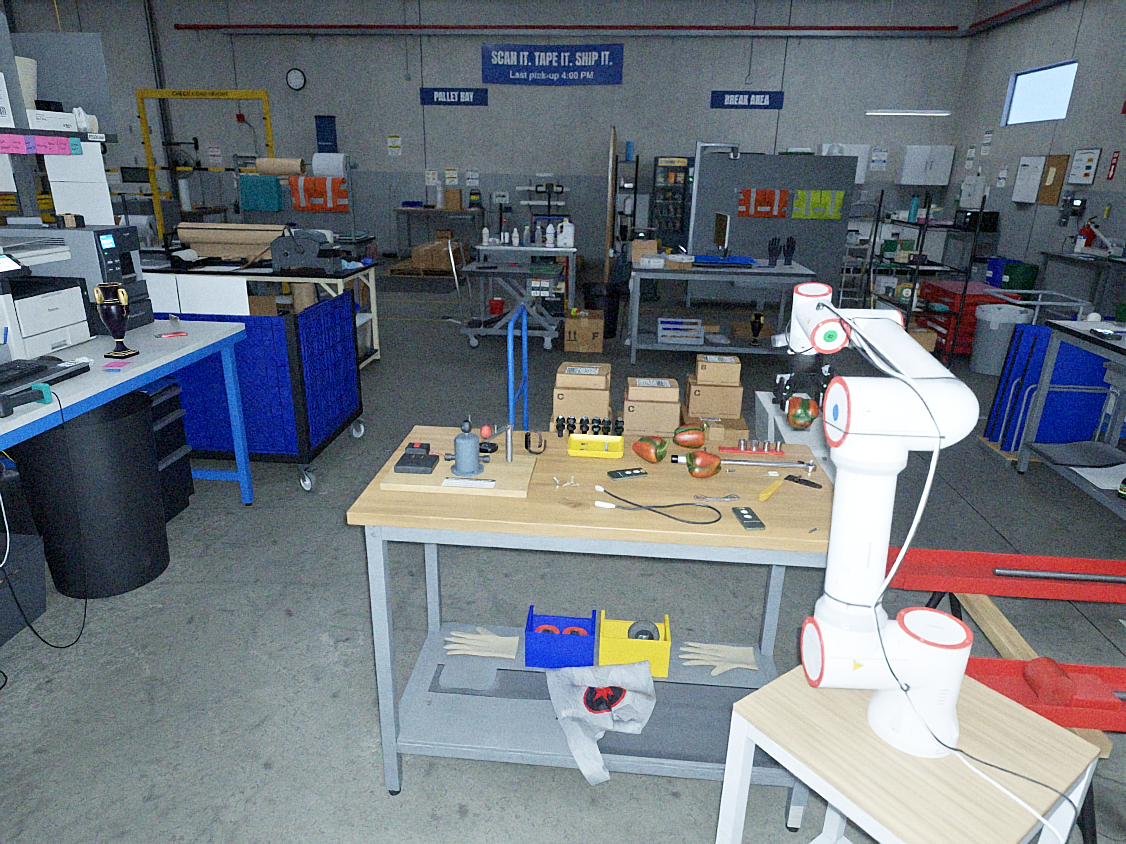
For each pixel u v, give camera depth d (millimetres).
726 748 1927
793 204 8504
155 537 2984
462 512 1688
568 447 2037
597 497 1777
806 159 8382
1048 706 1542
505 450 2057
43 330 2752
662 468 1954
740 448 2067
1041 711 1546
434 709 2049
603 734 1957
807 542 1595
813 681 1235
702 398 3617
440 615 2406
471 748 1926
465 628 2407
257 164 7143
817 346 1487
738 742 1346
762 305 8990
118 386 2554
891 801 1137
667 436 3380
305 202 6997
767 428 4351
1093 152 8268
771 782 1868
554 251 7099
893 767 1202
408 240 13226
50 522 2740
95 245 2983
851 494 1160
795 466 1952
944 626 1224
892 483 1150
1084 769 1211
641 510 1714
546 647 2199
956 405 1109
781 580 2226
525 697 2098
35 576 2702
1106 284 6909
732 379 3595
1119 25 7951
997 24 10447
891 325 1417
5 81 2667
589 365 3762
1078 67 8636
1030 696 1636
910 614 1255
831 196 8361
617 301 7245
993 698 1364
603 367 3488
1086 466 3833
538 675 2190
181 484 3500
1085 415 4271
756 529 1628
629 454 2045
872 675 1191
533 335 6726
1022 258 9635
